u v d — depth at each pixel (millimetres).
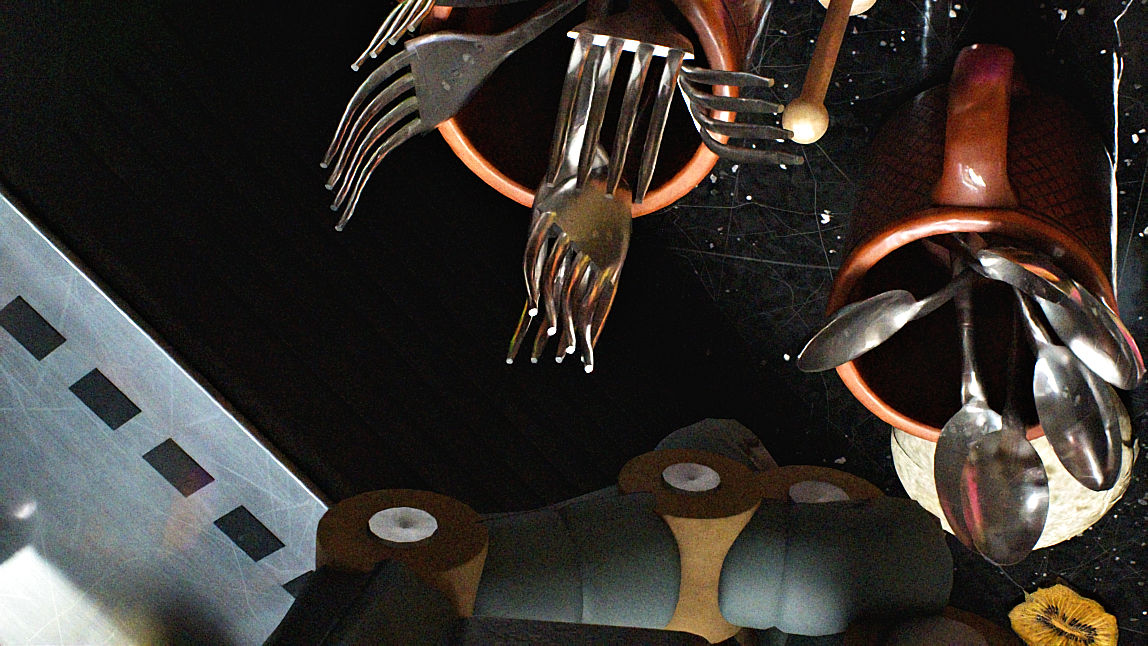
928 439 526
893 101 557
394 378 519
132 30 499
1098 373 475
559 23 524
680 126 480
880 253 489
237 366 474
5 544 537
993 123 468
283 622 135
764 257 608
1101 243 492
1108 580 657
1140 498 629
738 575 153
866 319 505
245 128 516
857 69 553
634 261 624
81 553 529
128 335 464
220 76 519
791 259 605
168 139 491
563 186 439
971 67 485
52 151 456
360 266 530
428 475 512
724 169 590
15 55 460
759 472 179
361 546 141
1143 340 587
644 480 156
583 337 417
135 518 511
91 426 491
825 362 500
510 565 144
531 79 498
